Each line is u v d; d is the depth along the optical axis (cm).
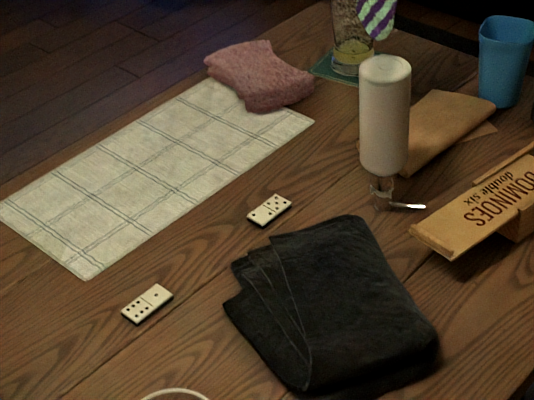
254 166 98.8
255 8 344.2
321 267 80.8
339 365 70.7
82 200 95.3
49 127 285.3
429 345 72.8
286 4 345.7
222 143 102.4
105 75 309.5
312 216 91.5
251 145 101.8
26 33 337.2
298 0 347.9
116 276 85.8
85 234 90.9
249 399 73.4
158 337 79.3
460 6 325.5
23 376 76.5
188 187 96.2
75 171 99.5
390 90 79.6
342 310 76.4
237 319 79.0
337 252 82.3
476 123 100.8
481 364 75.1
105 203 94.7
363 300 77.1
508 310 79.8
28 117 290.6
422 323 74.0
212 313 81.3
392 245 87.4
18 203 95.5
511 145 99.5
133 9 348.7
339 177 96.5
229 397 73.6
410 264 85.1
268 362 74.5
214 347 78.0
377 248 84.3
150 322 80.8
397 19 330.3
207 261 86.9
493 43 99.0
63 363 77.4
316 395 71.0
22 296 84.3
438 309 80.3
